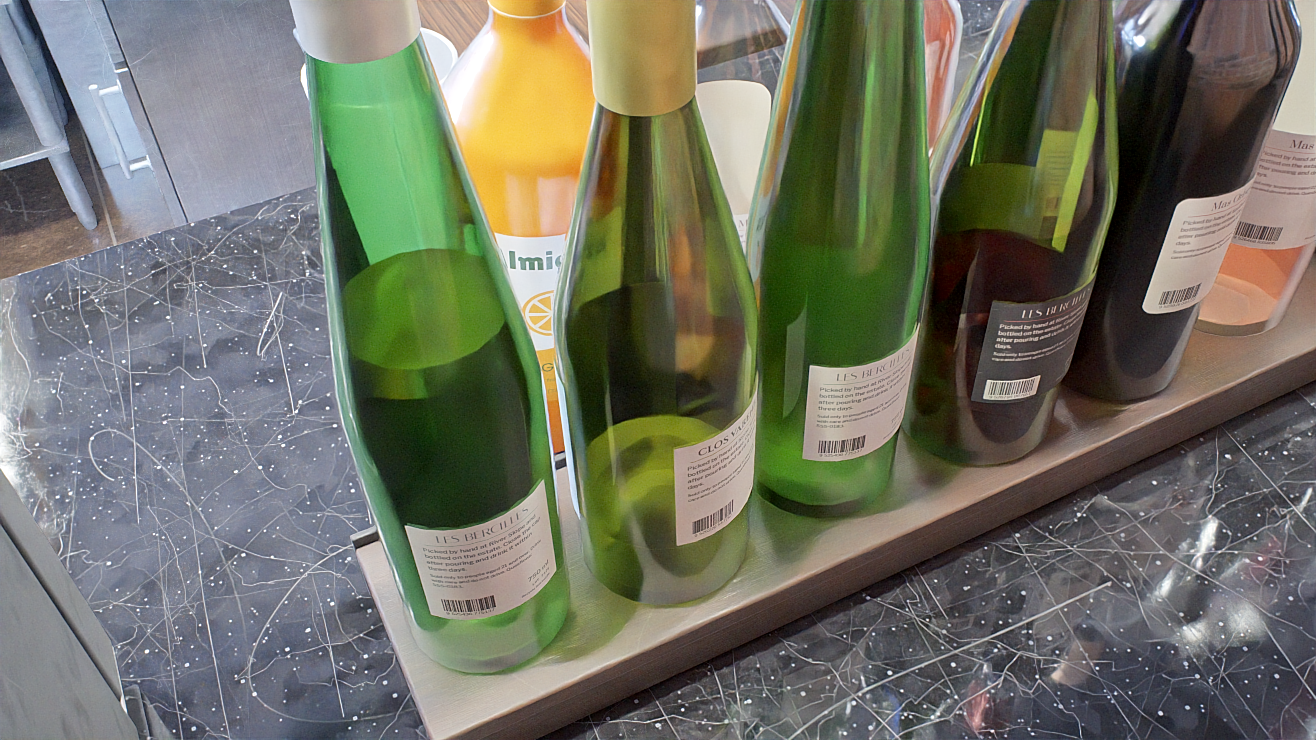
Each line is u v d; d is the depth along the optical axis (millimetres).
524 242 525
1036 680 547
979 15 954
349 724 543
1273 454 634
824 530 560
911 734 531
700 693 548
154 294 752
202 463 654
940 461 587
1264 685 542
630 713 542
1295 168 559
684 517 488
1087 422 601
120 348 719
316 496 635
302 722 544
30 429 675
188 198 2017
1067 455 587
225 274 763
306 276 759
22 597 416
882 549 558
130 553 613
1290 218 579
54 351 719
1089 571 587
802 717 538
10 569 414
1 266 2461
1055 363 541
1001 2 967
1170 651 555
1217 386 615
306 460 653
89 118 2602
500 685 509
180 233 794
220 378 699
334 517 625
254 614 585
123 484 645
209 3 1829
